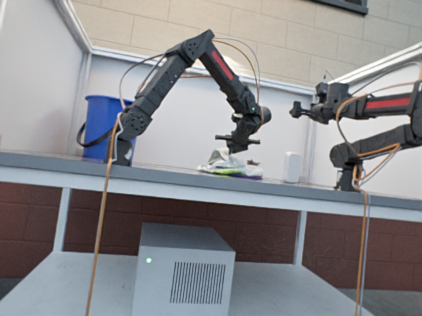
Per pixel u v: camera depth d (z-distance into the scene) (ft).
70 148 4.900
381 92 4.278
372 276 6.936
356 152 2.577
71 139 4.908
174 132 5.408
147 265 3.144
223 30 6.366
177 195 2.340
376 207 2.723
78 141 4.224
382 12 7.316
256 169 3.536
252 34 6.512
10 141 2.876
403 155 3.757
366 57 7.155
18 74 2.848
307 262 6.578
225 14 6.392
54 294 3.360
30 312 2.950
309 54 6.808
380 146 2.417
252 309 3.574
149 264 3.149
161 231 3.905
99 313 3.072
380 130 4.198
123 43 5.887
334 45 6.968
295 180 3.393
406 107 2.255
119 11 5.896
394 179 3.843
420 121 2.088
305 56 6.782
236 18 6.444
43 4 3.190
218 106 5.605
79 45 4.740
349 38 7.070
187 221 6.023
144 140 5.288
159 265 3.171
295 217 6.557
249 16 6.515
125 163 2.274
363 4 7.169
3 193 5.310
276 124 5.841
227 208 6.220
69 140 4.901
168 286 3.181
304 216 5.725
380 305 6.053
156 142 5.332
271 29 6.620
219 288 3.296
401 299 6.539
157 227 4.112
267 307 3.676
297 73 6.717
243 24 6.475
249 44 6.486
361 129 4.589
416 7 7.553
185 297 3.214
